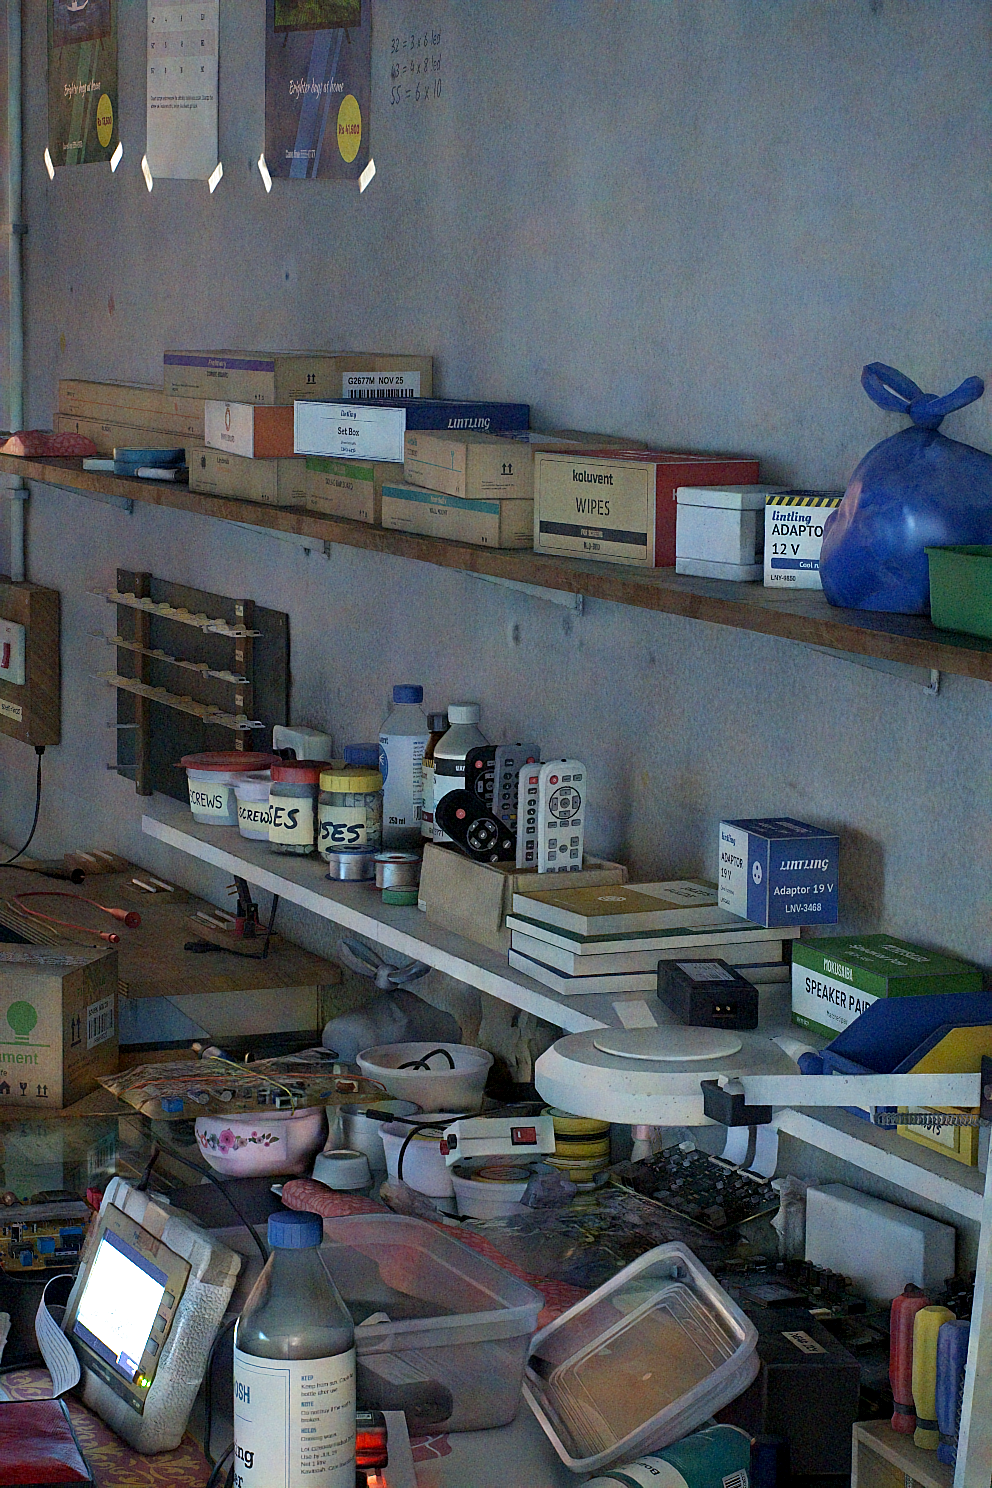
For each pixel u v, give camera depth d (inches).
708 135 135.35
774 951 130.46
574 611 147.27
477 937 137.03
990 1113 83.11
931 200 121.07
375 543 143.01
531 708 151.98
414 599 162.95
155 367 194.02
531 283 150.16
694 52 136.08
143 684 195.13
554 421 148.71
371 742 168.36
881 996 117.38
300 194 173.58
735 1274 124.94
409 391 158.21
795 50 129.05
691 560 124.94
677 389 138.54
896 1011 112.90
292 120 173.97
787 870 124.06
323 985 175.32
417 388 158.39
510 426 148.39
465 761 139.73
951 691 121.26
